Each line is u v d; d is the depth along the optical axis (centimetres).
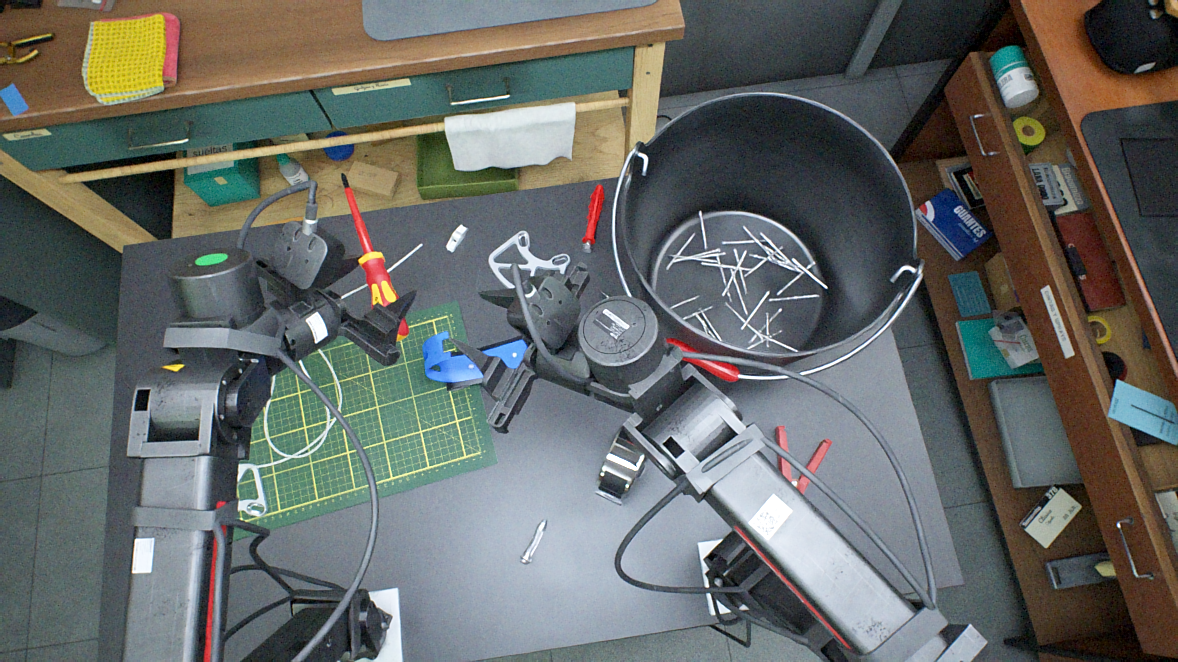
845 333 84.3
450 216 108.1
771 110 89.3
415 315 103.0
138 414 51.0
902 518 93.3
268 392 57.5
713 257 104.8
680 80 204.1
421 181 177.8
